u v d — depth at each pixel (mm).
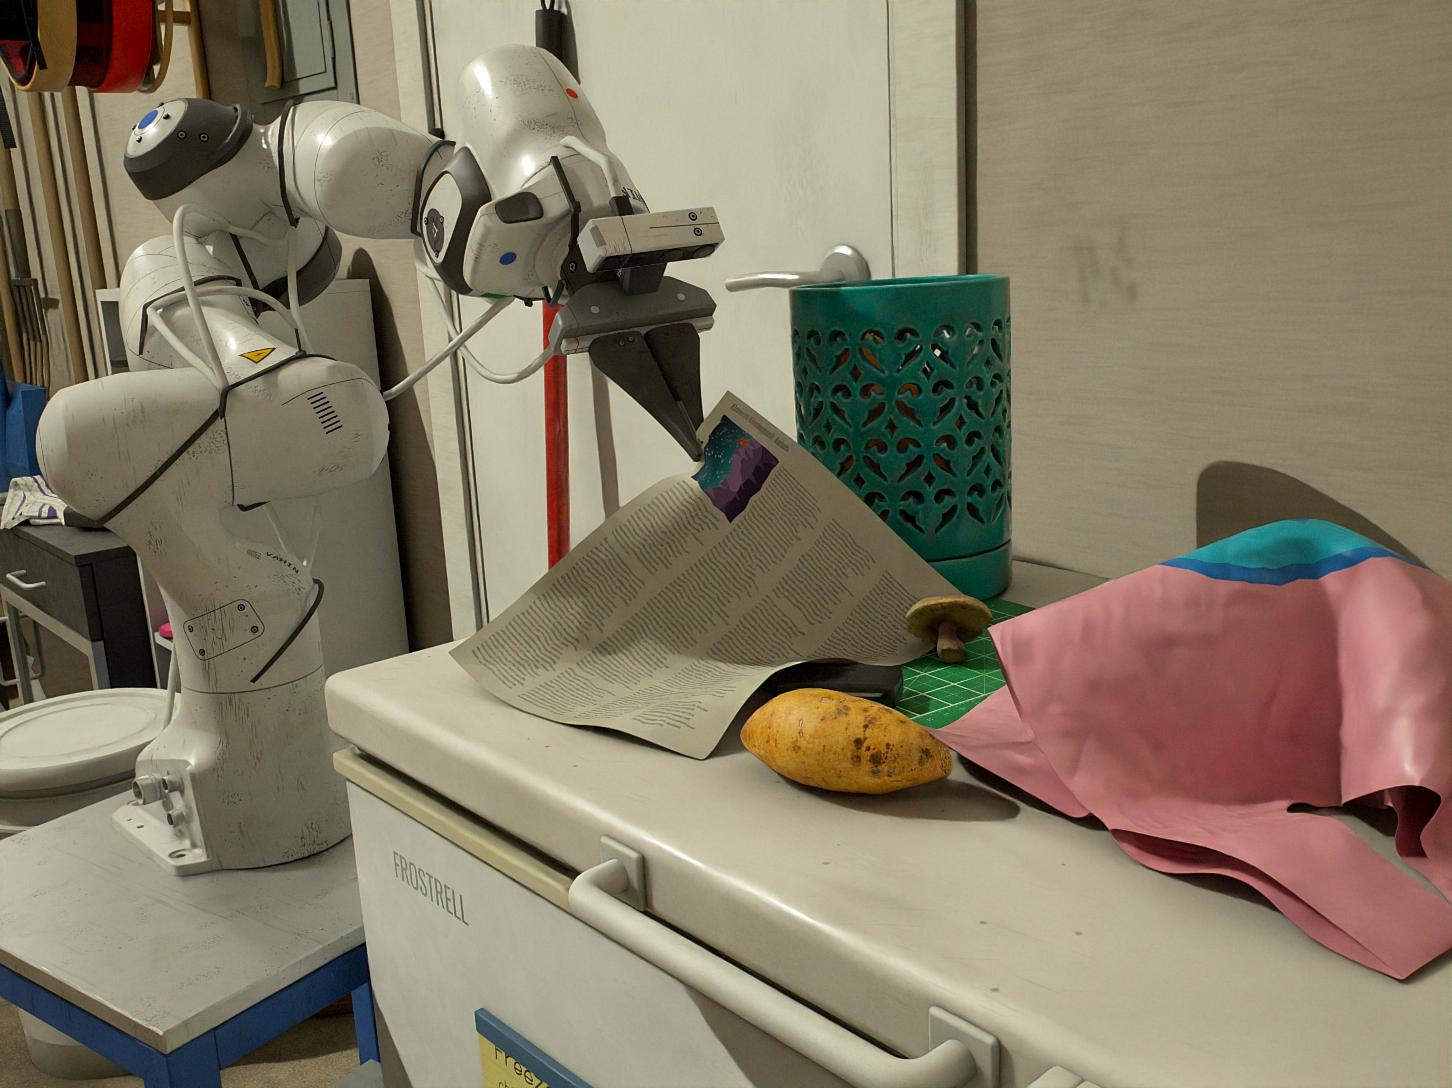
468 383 1907
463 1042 844
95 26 2011
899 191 1236
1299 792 637
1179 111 1031
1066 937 532
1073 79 1094
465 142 965
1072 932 535
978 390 945
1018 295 1174
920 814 646
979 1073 491
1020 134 1142
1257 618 632
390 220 1147
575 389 1710
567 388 1660
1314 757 637
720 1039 627
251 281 1226
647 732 744
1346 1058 449
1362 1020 469
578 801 685
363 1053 1473
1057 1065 467
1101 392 1130
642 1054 683
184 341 1093
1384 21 909
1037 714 637
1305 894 520
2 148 3230
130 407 979
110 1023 882
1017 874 583
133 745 1847
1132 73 1054
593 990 708
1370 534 982
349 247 2101
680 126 1465
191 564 1012
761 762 717
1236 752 635
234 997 884
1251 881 541
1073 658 640
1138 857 588
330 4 1990
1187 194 1039
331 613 2062
